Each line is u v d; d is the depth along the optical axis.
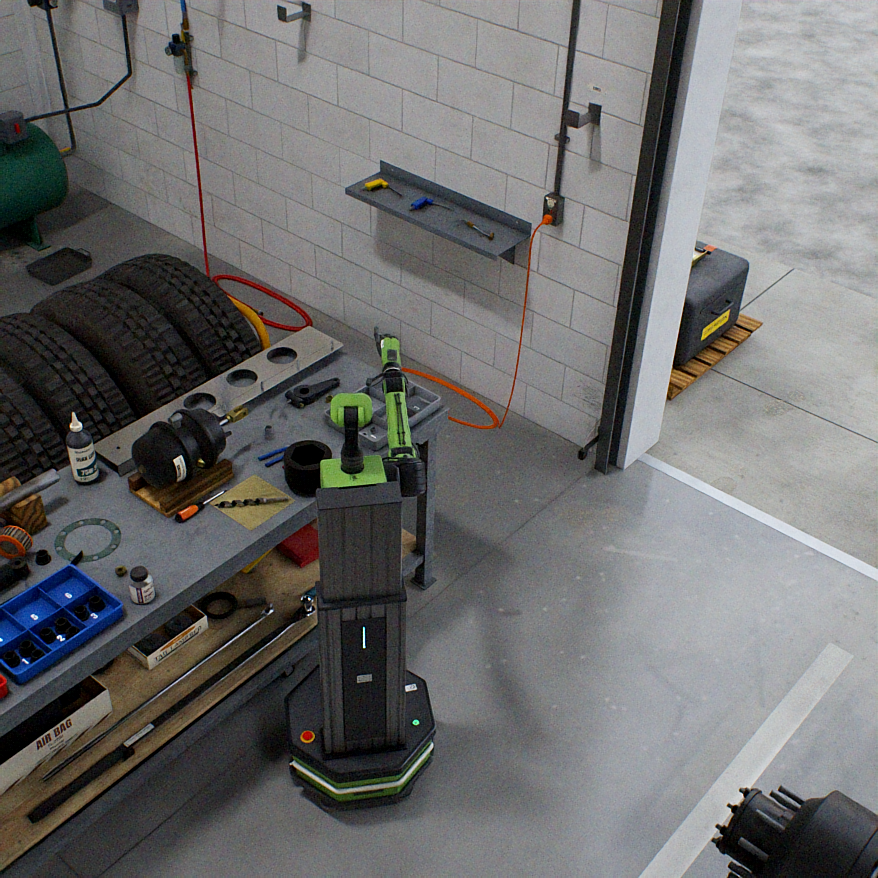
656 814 4.100
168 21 6.199
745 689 4.535
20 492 3.745
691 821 4.084
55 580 3.592
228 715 4.194
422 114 5.319
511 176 5.143
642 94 4.523
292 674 4.530
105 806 3.869
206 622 4.410
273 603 4.540
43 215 7.251
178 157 6.711
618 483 5.450
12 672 3.286
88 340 4.574
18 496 3.739
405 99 5.345
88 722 4.041
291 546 4.721
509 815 4.079
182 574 3.659
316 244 6.258
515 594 4.885
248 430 4.219
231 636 4.406
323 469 3.450
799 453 5.654
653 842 4.017
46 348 4.383
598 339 5.253
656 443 5.685
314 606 4.533
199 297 4.736
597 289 5.121
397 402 3.966
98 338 4.529
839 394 6.032
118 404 4.395
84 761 3.971
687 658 4.645
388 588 3.515
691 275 5.918
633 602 4.869
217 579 3.721
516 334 5.580
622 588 4.929
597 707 4.446
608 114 4.666
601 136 4.736
